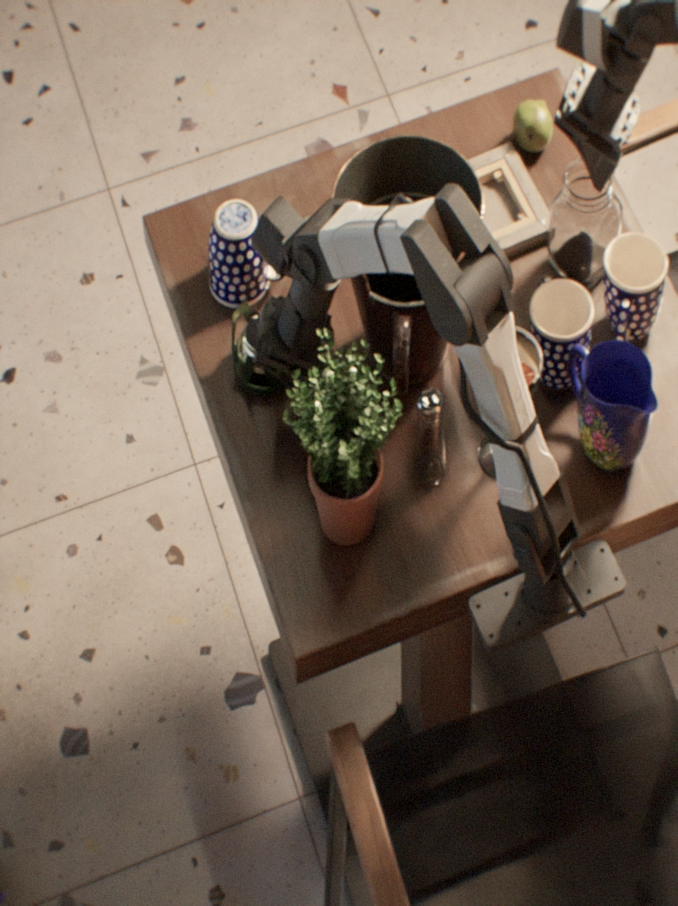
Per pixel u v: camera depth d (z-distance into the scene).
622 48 2.773
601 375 2.867
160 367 4.000
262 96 4.376
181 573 3.749
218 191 3.160
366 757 2.990
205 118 4.346
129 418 3.937
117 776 3.535
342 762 2.751
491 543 2.810
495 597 2.751
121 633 3.685
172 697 3.614
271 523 2.836
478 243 2.538
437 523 2.830
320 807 3.495
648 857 2.923
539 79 3.269
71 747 3.567
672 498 2.842
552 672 3.598
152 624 3.694
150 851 3.460
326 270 2.690
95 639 3.680
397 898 2.647
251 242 2.794
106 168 4.278
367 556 2.804
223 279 3.010
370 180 2.911
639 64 2.775
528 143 3.156
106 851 3.462
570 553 2.711
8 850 3.467
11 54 4.460
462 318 2.511
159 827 3.483
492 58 4.419
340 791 2.738
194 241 3.108
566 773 2.984
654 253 2.959
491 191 3.143
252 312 2.955
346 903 3.402
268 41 4.462
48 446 3.906
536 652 3.620
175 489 3.847
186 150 4.299
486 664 3.610
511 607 2.743
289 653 2.747
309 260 2.692
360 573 2.790
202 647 3.666
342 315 3.026
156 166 4.277
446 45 4.443
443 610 2.781
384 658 3.621
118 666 3.650
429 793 2.966
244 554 3.768
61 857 3.458
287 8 4.514
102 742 3.571
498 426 2.606
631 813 2.954
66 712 3.603
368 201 2.918
